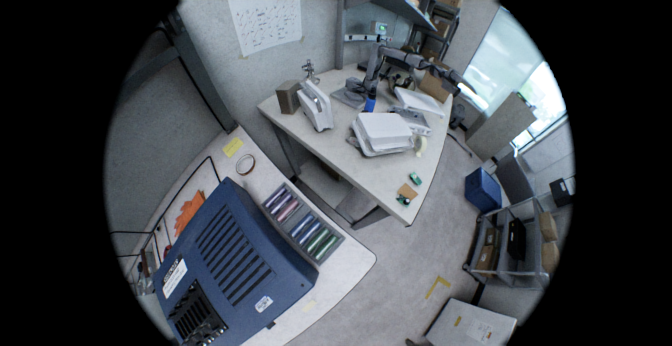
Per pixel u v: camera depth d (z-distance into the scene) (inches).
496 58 24.65
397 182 14.12
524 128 27.00
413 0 9.91
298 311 7.87
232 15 5.78
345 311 30.87
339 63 25.47
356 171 14.50
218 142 15.99
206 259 5.88
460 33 30.55
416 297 32.06
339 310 31.04
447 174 56.77
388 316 29.21
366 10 17.09
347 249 11.00
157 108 5.67
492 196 38.18
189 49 4.64
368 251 10.93
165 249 7.00
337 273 9.95
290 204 11.74
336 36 19.43
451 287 31.78
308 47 18.74
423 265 38.09
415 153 16.12
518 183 31.40
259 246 7.17
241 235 7.31
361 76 25.90
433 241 42.26
